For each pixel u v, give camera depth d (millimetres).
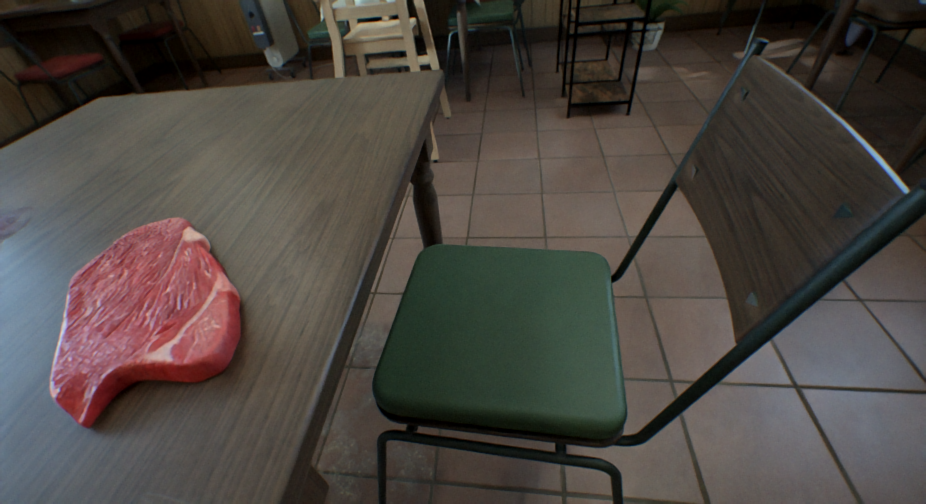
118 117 787
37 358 344
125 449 274
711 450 932
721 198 523
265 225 454
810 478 871
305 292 368
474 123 2331
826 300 1198
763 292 399
